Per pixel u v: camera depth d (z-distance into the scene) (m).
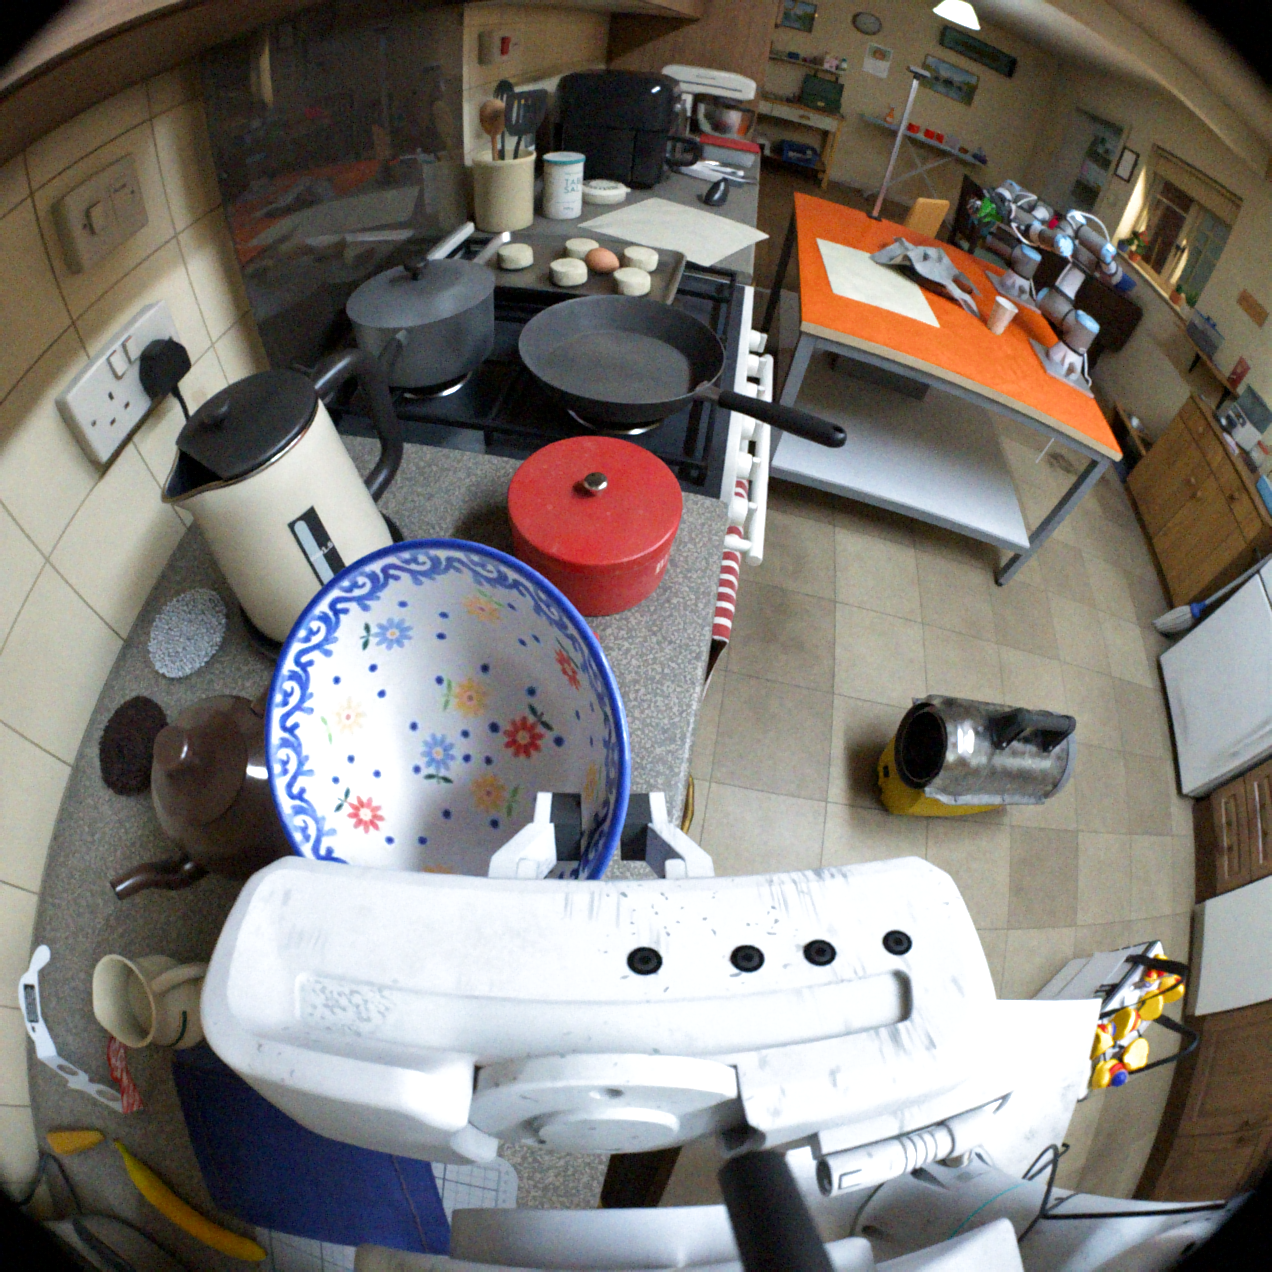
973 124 3.222
